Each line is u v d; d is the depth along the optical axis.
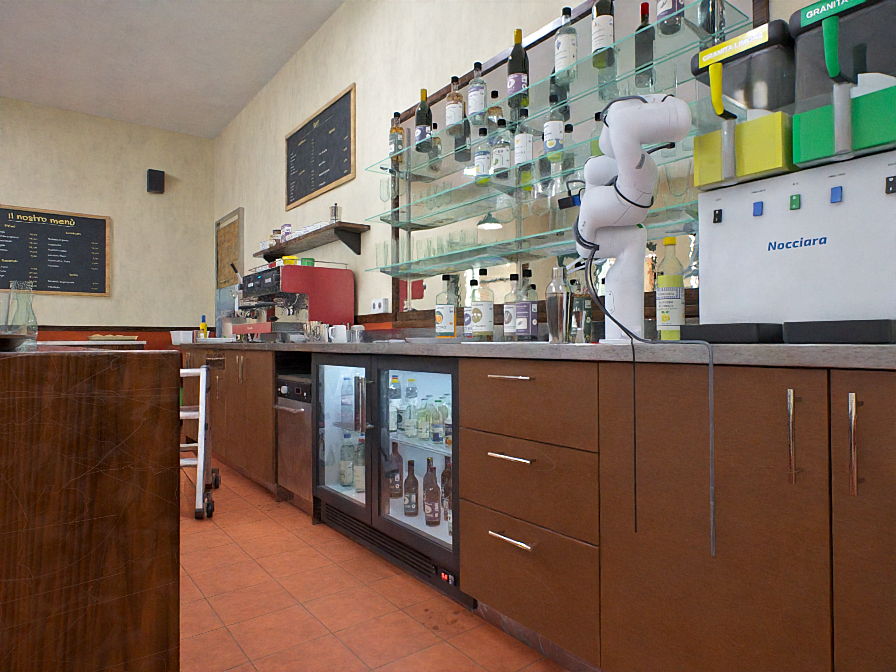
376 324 3.441
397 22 3.261
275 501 3.196
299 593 2.029
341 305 3.523
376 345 2.200
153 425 0.430
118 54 4.476
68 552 0.396
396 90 3.267
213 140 6.364
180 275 6.136
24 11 3.889
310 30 4.144
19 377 0.381
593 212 1.323
